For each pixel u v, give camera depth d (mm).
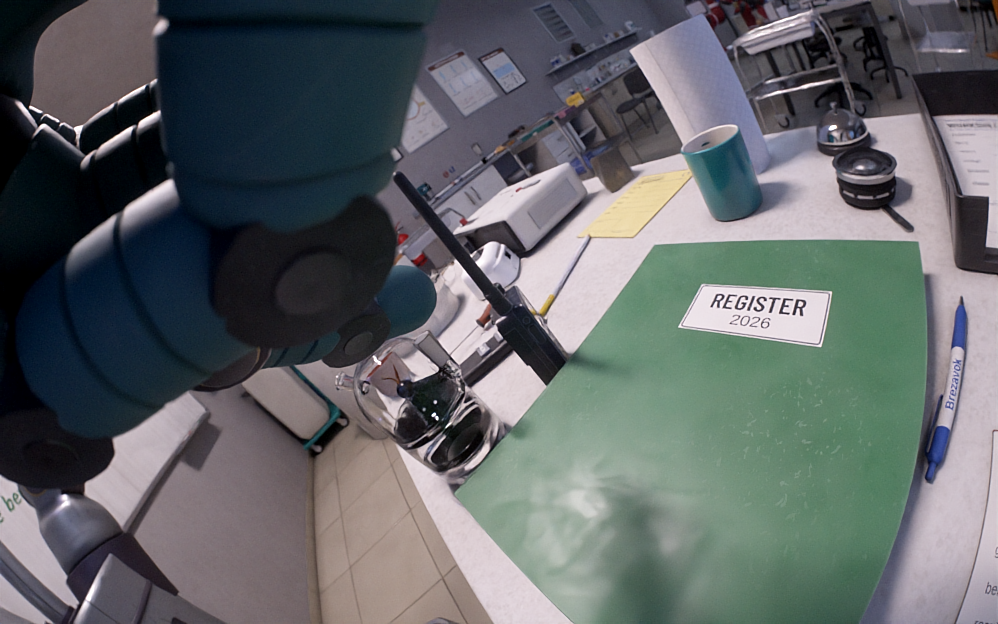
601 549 157
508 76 4023
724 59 317
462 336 599
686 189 487
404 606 1011
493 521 214
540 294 534
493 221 704
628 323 287
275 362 101
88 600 140
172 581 652
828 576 74
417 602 1003
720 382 188
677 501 153
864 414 108
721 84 329
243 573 1001
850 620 53
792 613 74
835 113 261
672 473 167
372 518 1561
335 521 1722
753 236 309
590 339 304
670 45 321
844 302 154
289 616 991
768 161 377
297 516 1750
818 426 125
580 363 288
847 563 72
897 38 1357
